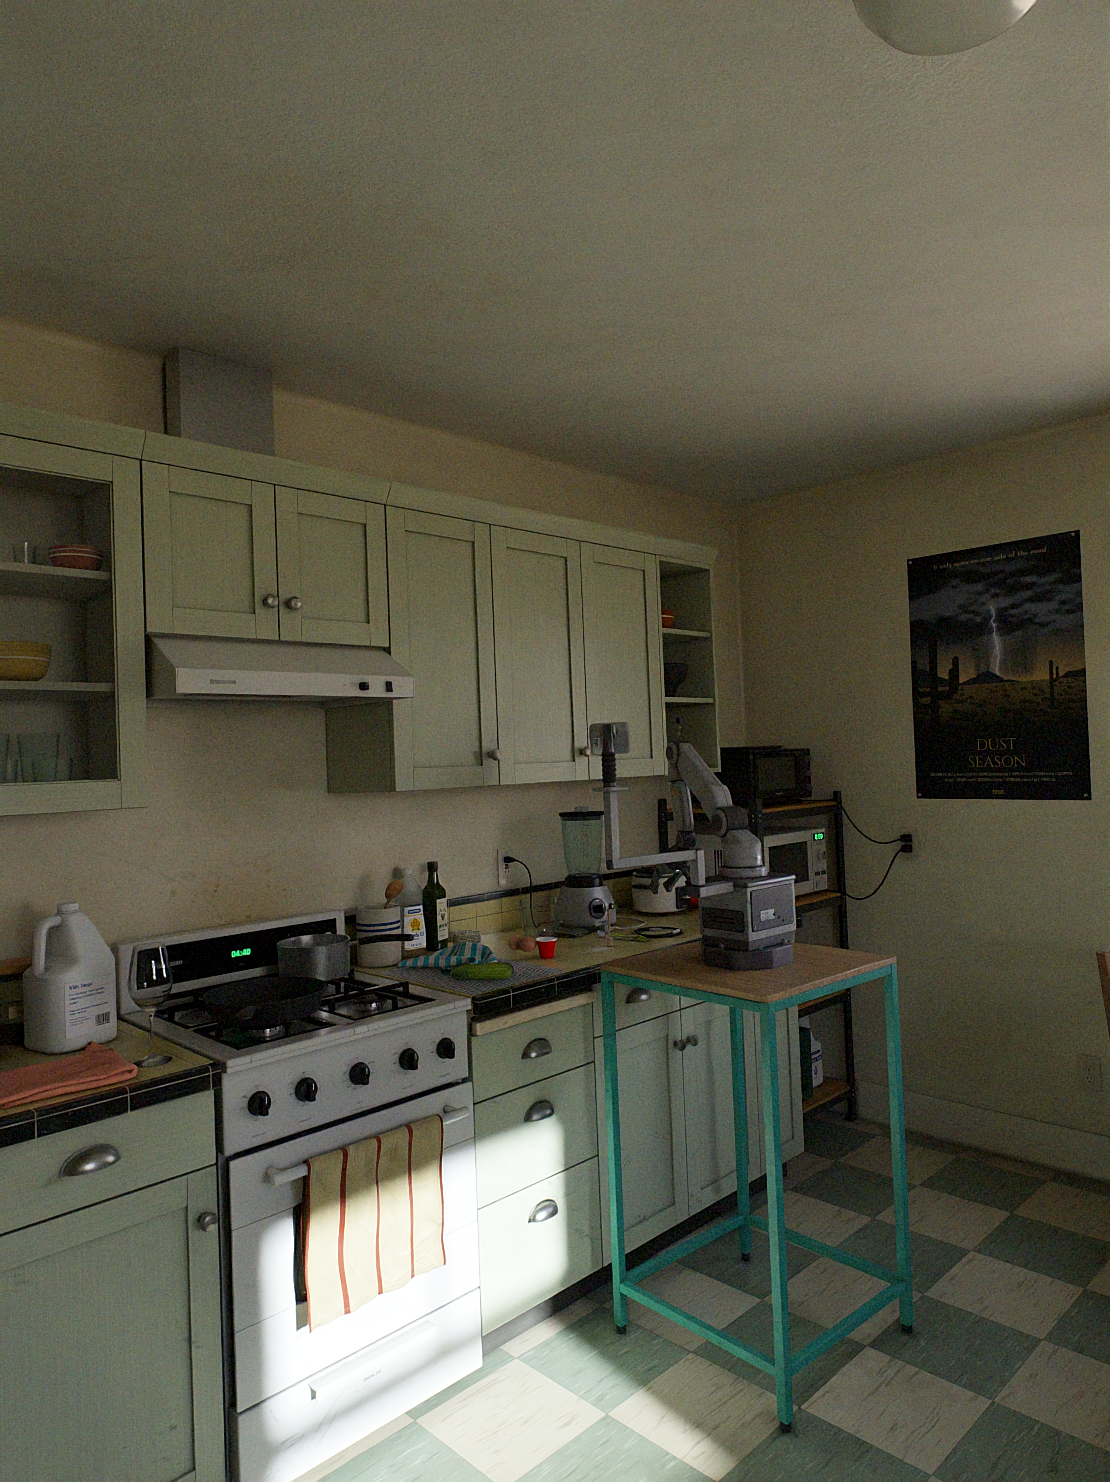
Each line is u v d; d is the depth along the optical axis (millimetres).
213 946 2429
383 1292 2032
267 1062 1938
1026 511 3386
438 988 2424
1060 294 2338
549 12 1392
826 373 2773
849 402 3013
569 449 3363
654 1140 2785
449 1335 2220
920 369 2770
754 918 2369
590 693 3079
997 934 3470
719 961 2409
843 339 2546
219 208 1844
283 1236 1948
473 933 2981
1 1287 1623
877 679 3790
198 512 2214
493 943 2996
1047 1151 3339
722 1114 3012
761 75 1539
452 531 2718
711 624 3546
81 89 1510
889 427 3264
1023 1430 2072
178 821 2482
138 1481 1760
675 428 3190
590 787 3547
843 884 3857
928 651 3641
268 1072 1959
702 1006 2955
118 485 2084
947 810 3596
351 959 2800
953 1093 3590
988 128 1695
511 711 2841
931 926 3644
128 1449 1751
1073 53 1518
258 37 1418
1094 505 3232
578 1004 2555
